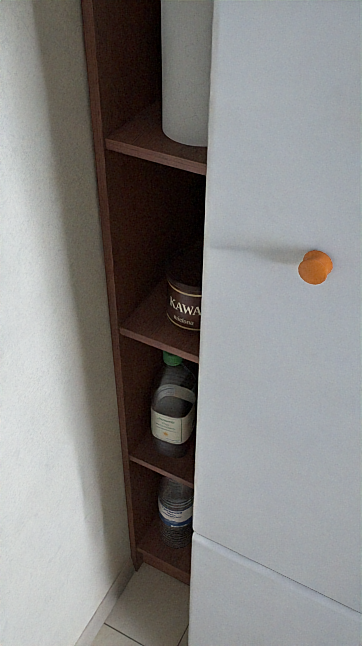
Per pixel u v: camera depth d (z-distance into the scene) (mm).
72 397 1044
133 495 1416
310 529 835
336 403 670
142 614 1562
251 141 532
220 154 554
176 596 1595
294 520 840
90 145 852
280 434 746
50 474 1063
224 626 1153
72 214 867
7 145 705
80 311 974
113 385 1176
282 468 784
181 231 1171
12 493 969
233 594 1057
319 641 1011
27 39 679
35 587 1158
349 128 485
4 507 961
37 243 816
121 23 787
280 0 453
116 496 1382
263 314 644
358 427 676
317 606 947
